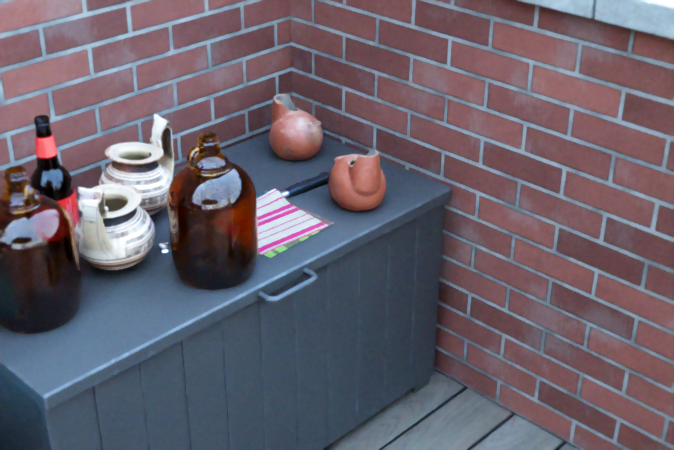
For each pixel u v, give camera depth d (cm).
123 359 174.3
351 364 228.3
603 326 219.4
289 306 204.9
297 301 206.2
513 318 237.5
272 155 244.6
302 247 206.5
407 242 227.6
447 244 244.4
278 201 221.8
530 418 245.1
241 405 204.8
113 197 197.7
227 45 243.6
